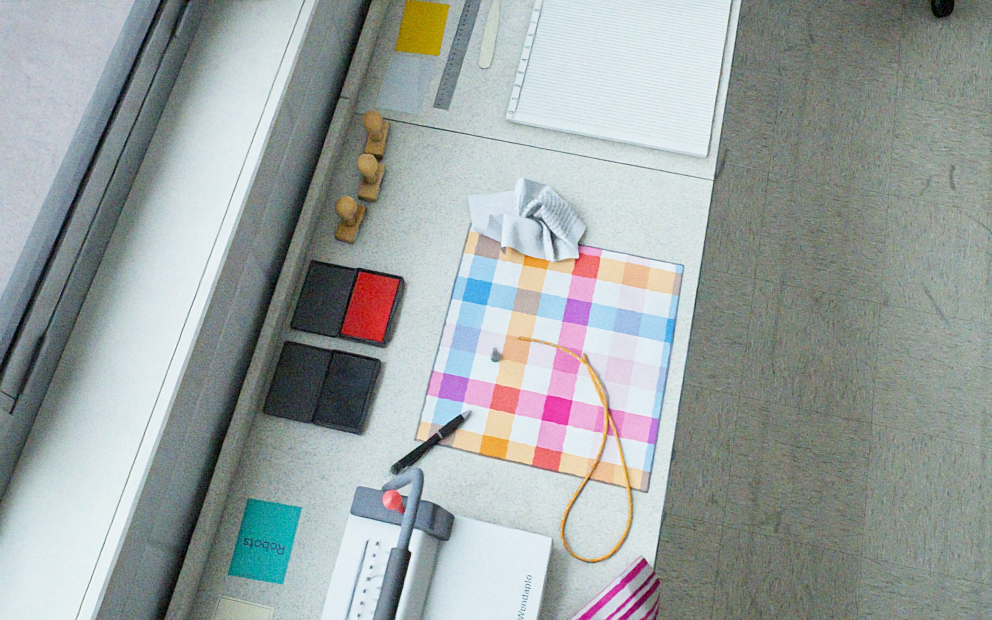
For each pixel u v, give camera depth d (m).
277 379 1.367
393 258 1.441
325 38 1.454
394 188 1.486
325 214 1.470
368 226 1.461
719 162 2.484
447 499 1.302
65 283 1.116
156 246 1.183
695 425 2.219
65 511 1.060
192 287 1.162
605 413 1.337
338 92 1.566
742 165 2.480
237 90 1.270
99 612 1.027
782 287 2.348
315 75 1.434
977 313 2.317
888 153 2.489
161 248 1.182
